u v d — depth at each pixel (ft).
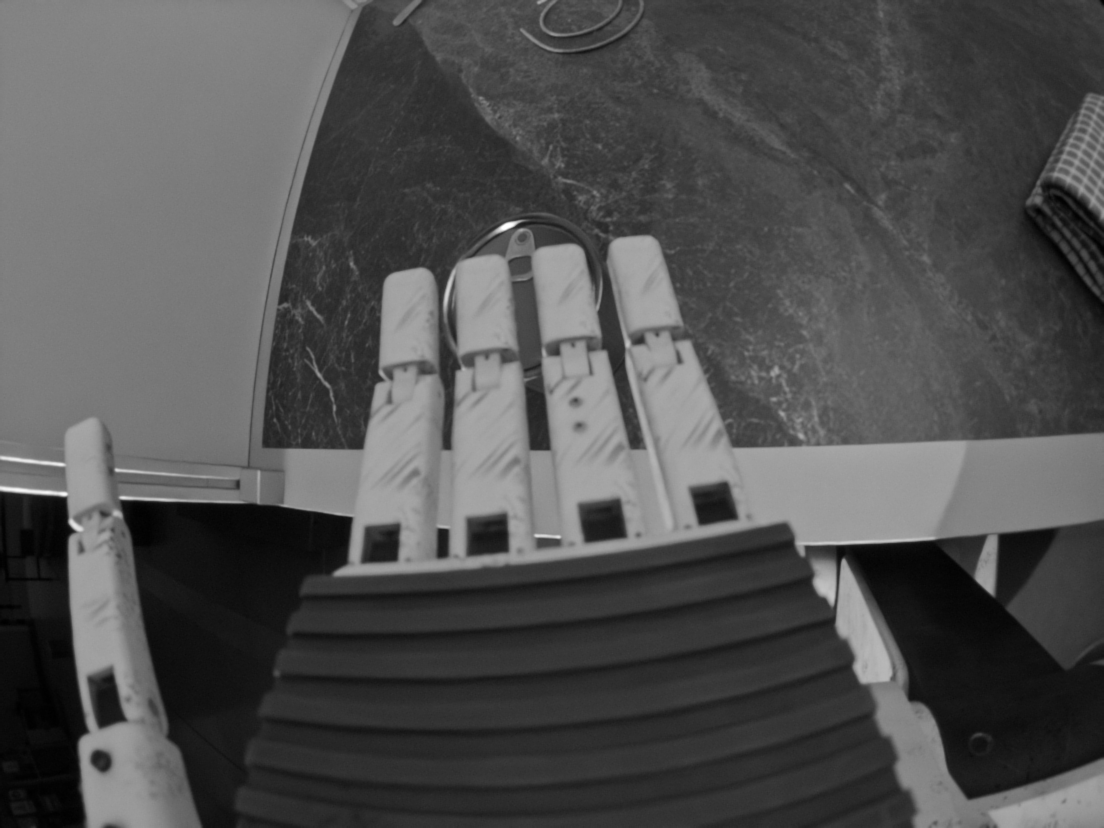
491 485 0.303
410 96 1.606
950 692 0.529
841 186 0.938
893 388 0.859
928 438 0.813
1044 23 0.568
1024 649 0.532
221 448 1.607
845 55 0.933
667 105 1.152
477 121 1.430
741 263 1.033
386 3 1.874
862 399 0.889
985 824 0.208
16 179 0.762
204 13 1.245
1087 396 0.613
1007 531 0.698
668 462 0.298
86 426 0.301
